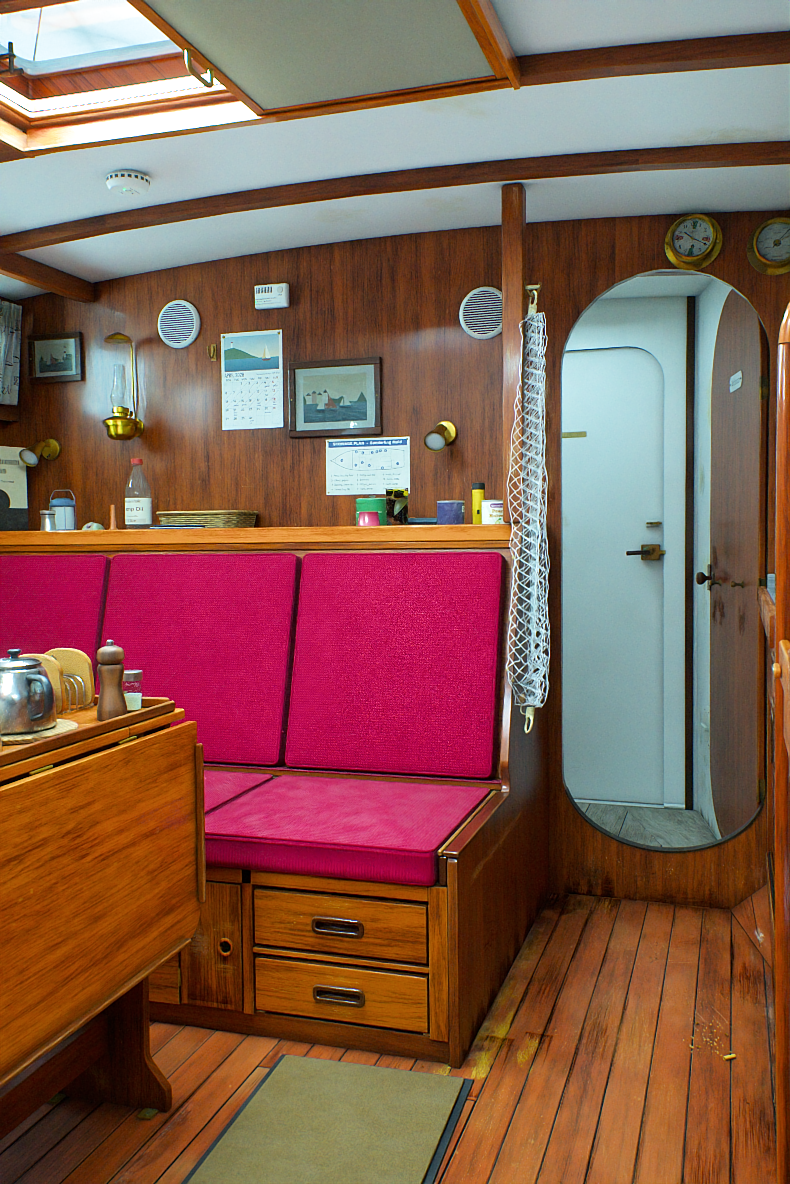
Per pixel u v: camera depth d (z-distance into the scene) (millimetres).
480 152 2457
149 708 1855
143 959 1792
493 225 3041
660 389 3974
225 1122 1922
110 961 1698
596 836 3049
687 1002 2379
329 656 2775
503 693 2682
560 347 3001
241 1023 2256
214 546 3014
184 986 2278
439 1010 2101
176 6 1666
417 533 2821
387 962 2134
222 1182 1729
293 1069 2081
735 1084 2033
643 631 4044
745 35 1835
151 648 2937
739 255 2842
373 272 3160
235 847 2206
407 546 2836
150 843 1809
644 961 2604
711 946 2695
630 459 4023
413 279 3123
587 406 4061
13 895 1470
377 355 3170
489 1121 1911
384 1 1655
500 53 1811
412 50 1820
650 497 4008
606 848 3042
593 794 4139
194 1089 2036
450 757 2626
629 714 4078
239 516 3168
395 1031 2149
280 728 2786
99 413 3477
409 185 2582
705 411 3768
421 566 2755
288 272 3244
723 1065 2104
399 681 2696
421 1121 1894
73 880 1601
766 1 1722
